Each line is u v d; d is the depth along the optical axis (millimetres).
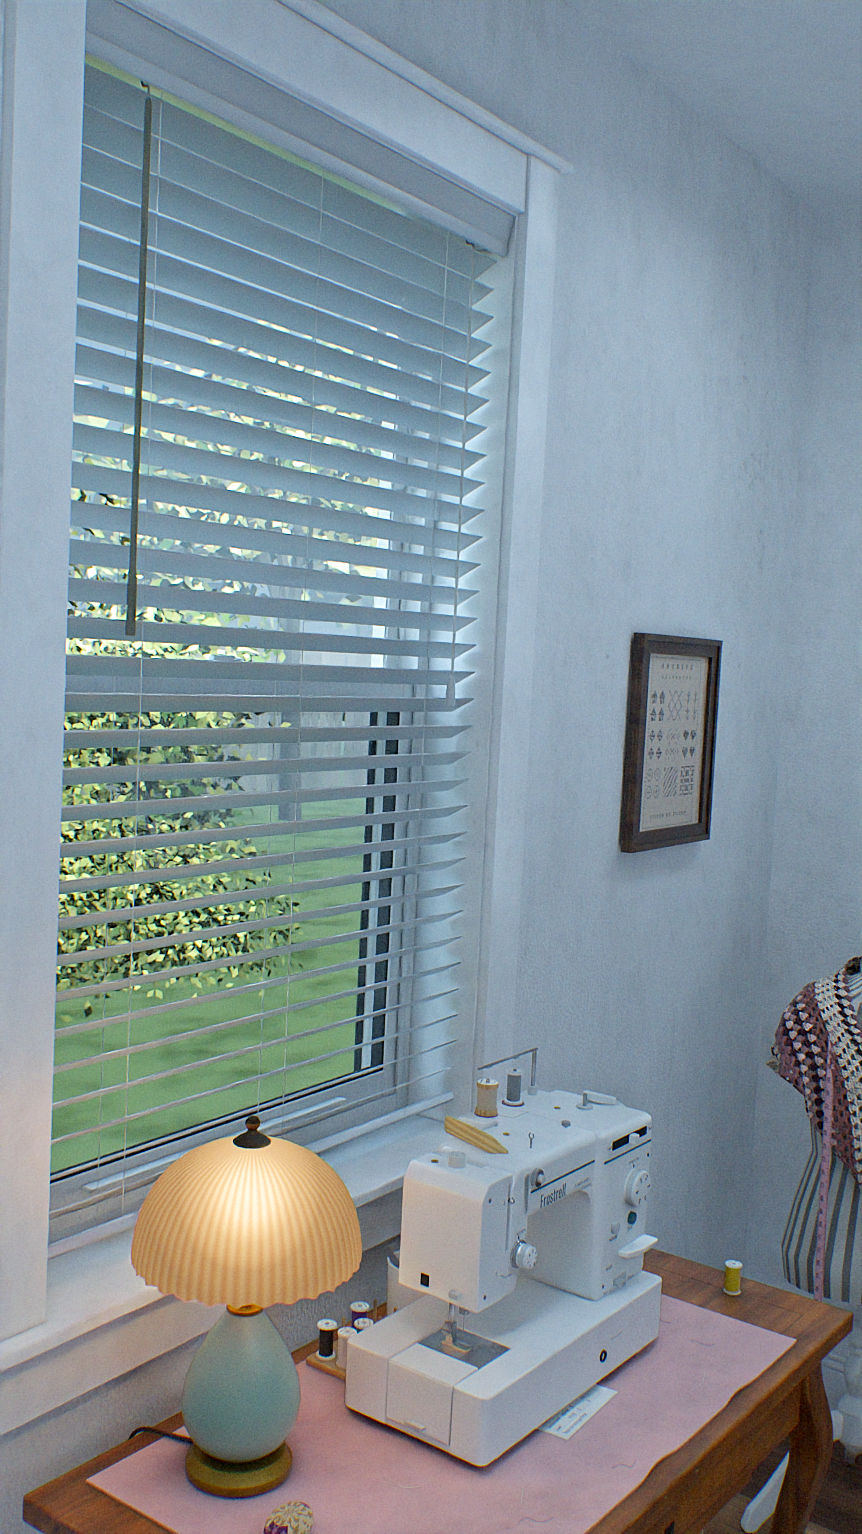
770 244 3023
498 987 2325
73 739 1634
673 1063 2958
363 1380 1697
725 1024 3169
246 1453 1536
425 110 1986
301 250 1882
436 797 2337
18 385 1456
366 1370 1694
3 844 1487
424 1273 1687
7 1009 1509
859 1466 3039
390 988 2342
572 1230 1864
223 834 1850
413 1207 1694
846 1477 2995
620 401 2540
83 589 1627
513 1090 1934
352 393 1980
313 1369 1826
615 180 2461
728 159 2821
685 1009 2985
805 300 3207
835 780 3223
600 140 2408
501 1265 1678
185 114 1675
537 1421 1687
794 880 3285
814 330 3219
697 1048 3053
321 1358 1830
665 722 2758
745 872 3192
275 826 1917
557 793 2469
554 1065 2540
